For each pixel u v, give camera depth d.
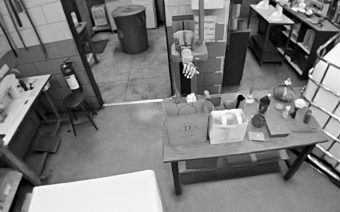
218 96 1.800
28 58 2.271
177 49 1.862
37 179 1.854
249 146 1.385
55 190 1.095
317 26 2.556
